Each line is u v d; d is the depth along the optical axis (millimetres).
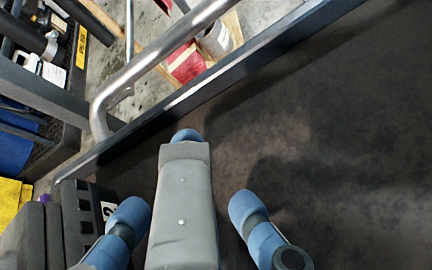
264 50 214
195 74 1084
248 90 226
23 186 2103
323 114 184
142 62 306
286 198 181
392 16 178
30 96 364
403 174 149
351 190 161
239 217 164
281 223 178
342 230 157
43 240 184
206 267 61
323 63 195
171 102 247
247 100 224
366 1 191
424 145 148
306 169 180
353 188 161
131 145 290
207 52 1141
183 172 87
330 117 181
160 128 274
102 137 344
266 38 206
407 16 172
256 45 210
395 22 175
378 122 164
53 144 1919
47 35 350
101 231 227
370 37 182
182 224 69
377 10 185
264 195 191
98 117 346
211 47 998
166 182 84
